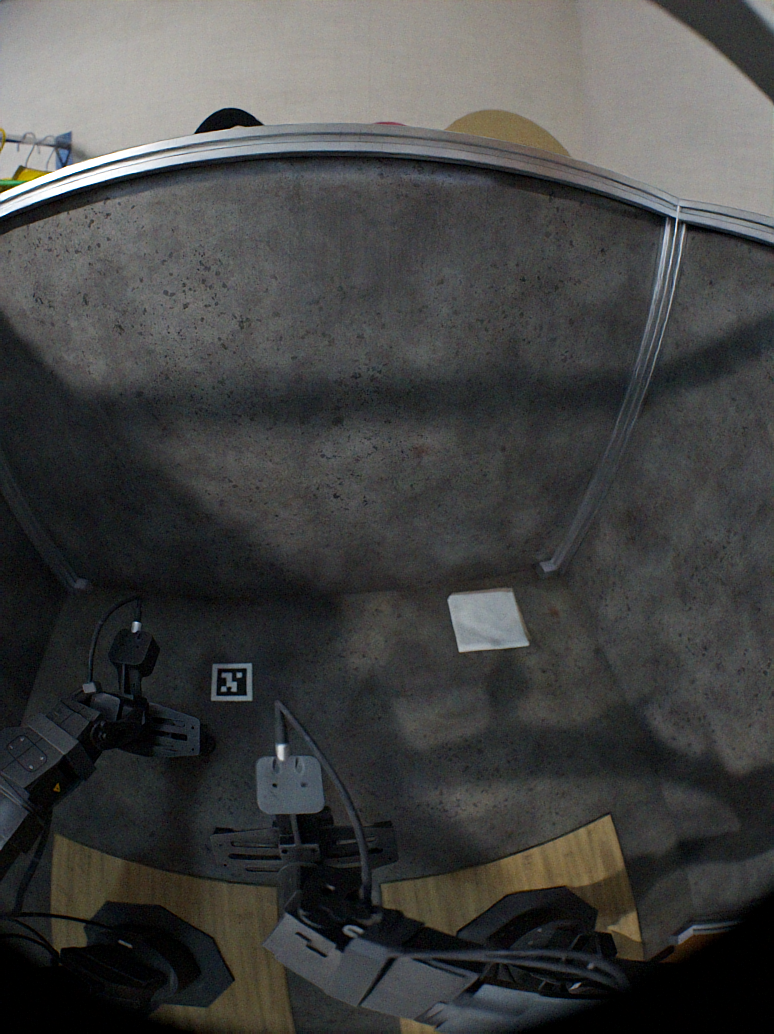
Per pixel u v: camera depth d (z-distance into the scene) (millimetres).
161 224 335
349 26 488
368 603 668
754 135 221
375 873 253
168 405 448
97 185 290
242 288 384
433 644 588
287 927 71
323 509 561
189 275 369
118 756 361
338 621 633
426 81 569
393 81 567
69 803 258
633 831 220
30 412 427
